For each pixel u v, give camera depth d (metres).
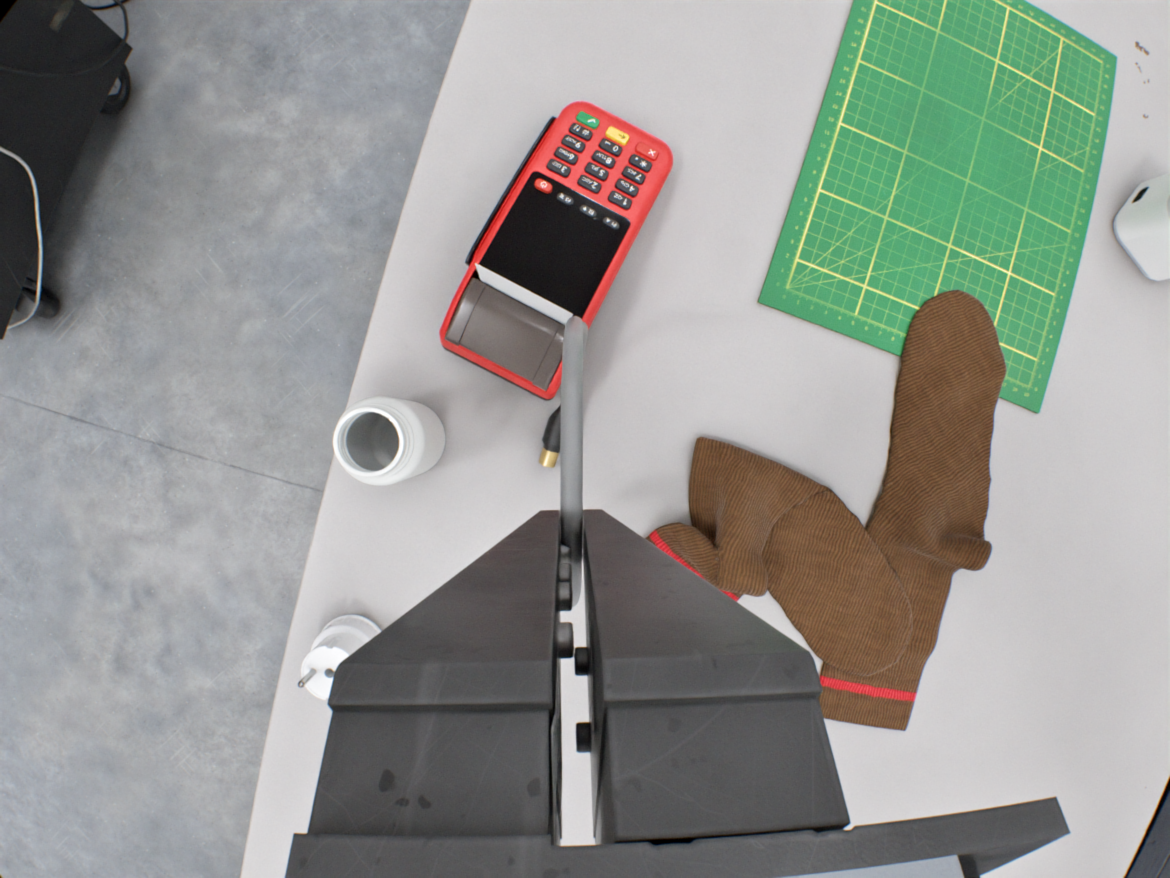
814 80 0.402
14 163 0.902
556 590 0.104
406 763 0.065
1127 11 0.417
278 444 1.237
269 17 1.201
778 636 0.078
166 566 1.230
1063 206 0.414
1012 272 0.413
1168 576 0.434
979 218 0.410
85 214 1.190
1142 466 0.429
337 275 1.233
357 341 1.241
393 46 1.222
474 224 0.391
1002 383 0.409
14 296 1.029
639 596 0.094
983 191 0.410
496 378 0.395
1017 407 0.420
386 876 0.054
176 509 1.228
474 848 0.056
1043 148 0.412
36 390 1.197
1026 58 0.409
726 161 0.400
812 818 0.062
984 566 0.386
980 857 0.059
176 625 1.236
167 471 1.224
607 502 0.403
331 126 1.220
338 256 1.232
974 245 0.410
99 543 1.218
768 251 0.404
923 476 0.408
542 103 0.390
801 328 0.407
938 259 0.409
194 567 1.234
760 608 0.412
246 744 1.254
